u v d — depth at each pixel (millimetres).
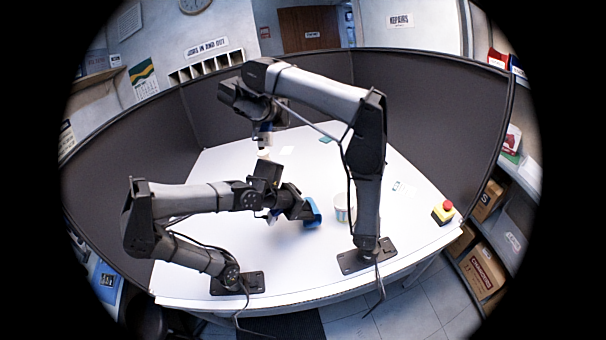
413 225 550
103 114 894
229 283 395
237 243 607
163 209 246
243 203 379
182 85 1024
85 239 219
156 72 1125
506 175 582
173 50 1077
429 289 841
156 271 493
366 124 244
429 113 616
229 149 1257
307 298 424
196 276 493
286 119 449
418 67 588
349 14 2546
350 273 459
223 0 962
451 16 466
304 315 903
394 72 760
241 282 451
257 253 566
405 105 762
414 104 695
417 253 463
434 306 724
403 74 700
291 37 2238
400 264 451
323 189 786
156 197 233
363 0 1049
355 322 811
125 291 374
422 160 732
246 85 336
